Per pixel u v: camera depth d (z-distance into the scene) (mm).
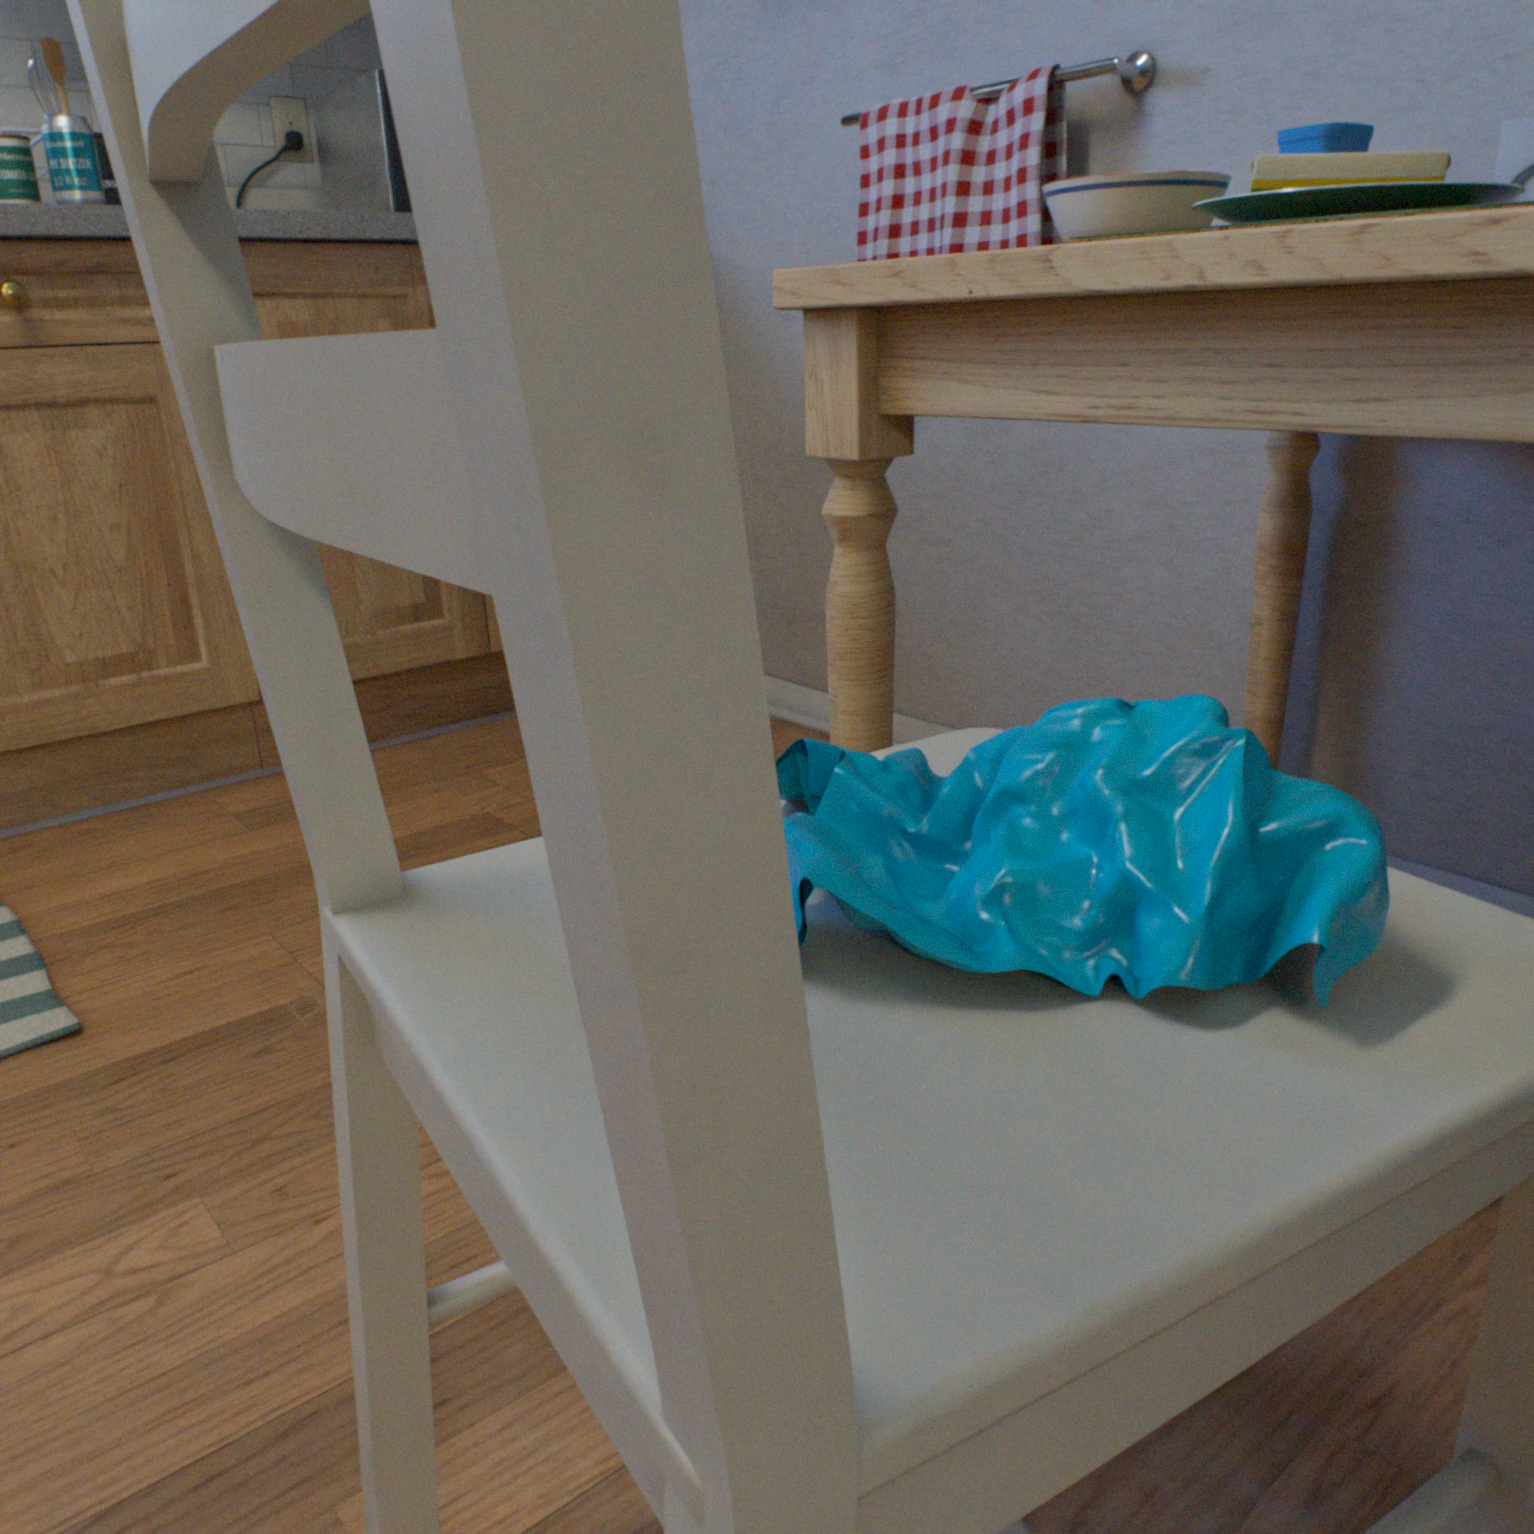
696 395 193
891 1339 318
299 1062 1280
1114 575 1739
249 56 270
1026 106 1565
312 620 529
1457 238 584
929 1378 305
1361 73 1333
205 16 261
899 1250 349
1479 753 1409
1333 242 629
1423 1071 422
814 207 2018
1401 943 509
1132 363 780
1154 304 759
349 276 1983
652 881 213
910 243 1787
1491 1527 560
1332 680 1526
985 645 1957
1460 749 1425
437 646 2238
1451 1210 447
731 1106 237
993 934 494
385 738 2284
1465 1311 906
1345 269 628
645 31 174
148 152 391
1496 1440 548
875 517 990
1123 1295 331
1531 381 609
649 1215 255
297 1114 1192
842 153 1943
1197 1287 342
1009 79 1597
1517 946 503
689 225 185
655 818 210
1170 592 1675
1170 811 502
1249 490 1552
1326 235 631
